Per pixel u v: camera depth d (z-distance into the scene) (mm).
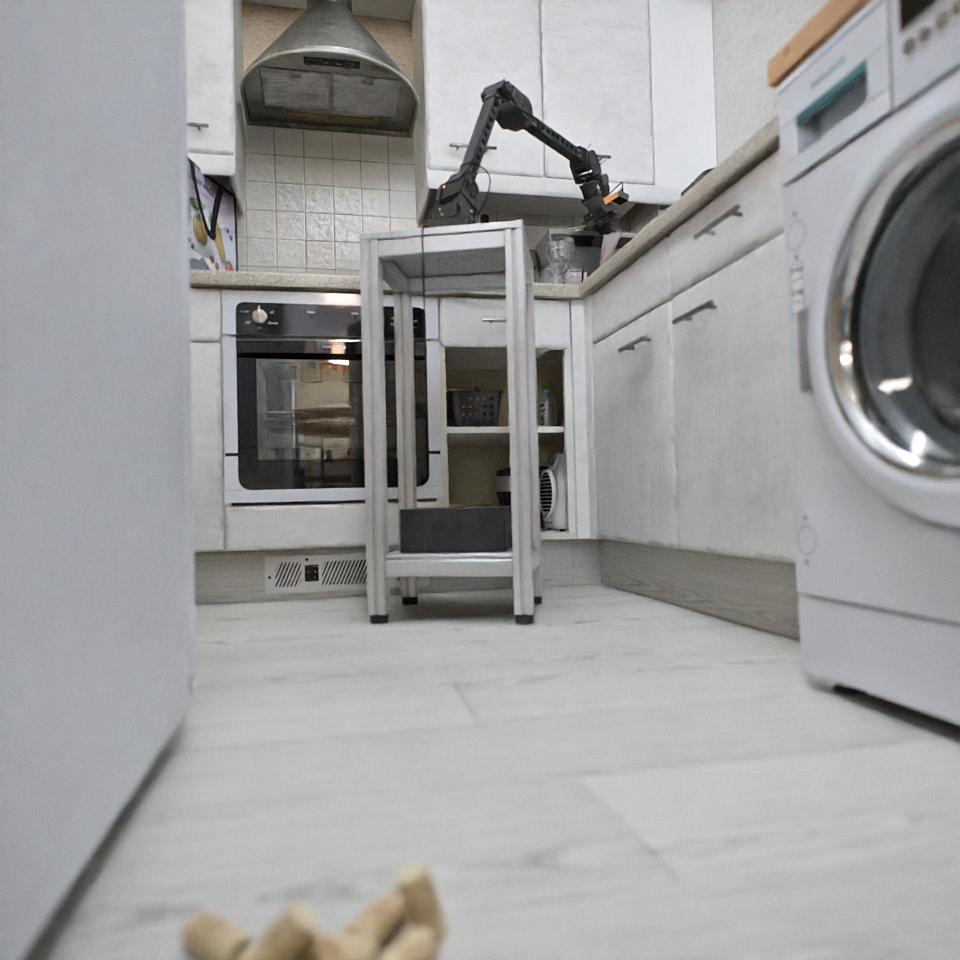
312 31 2222
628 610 1704
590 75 2493
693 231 1533
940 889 486
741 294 1362
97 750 515
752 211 1323
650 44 2551
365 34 2323
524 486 1551
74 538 476
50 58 451
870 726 825
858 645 895
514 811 624
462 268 1830
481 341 2120
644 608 1729
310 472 2011
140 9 684
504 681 1070
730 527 1415
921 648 800
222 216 2337
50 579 434
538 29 2460
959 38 730
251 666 1212
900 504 780
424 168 2433
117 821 624
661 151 2547
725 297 1417
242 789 688
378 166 2647
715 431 1463
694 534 1554
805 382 942
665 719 870
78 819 473
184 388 864
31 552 406
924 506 746
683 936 442
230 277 1960
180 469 830
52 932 462
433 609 1797
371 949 404
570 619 1599
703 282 1499
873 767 703
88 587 502
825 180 932
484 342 2122
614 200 2394
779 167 1243
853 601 898
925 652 795
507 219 2743
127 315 617
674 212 1572
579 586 2186
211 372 1962
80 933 460
